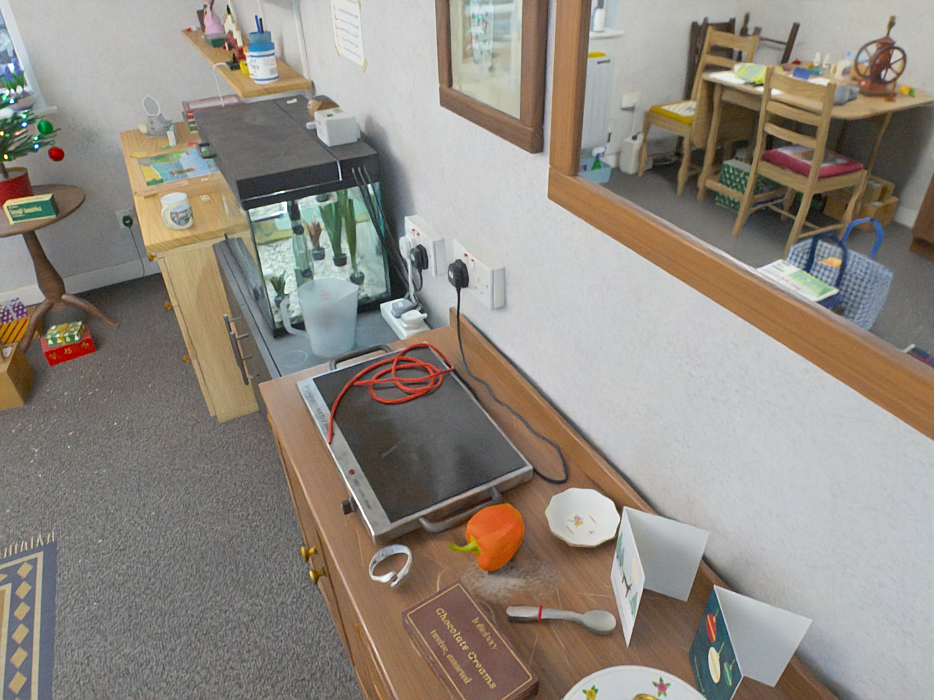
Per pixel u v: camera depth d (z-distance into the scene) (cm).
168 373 258.0
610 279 87.7
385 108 143.4
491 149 106.2
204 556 186.0
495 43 93.2
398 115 137.8
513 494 100.5
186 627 167.4
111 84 275.1
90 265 310.2
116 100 279.3
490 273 113.7
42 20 250.7
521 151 98.1
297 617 170.0
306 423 114.5
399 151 143.6
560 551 91.7
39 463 217.0
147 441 225.8
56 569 181.8
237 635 165.7
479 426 107.6
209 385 223.3
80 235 300.8
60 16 253.1
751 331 67.9
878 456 58.3
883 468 58.2
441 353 126.1
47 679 154.6
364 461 101.3
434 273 138.6
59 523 195.7
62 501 203.1
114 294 310.5
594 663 78.0
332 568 102.7
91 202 295.9
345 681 155.7
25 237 255.7
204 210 207.5
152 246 188.9
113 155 290.3
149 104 268.0
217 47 235.2
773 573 75.7
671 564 81.7
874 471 59.1
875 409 57.2
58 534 192.3
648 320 83.0
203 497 204.5
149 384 252.3
